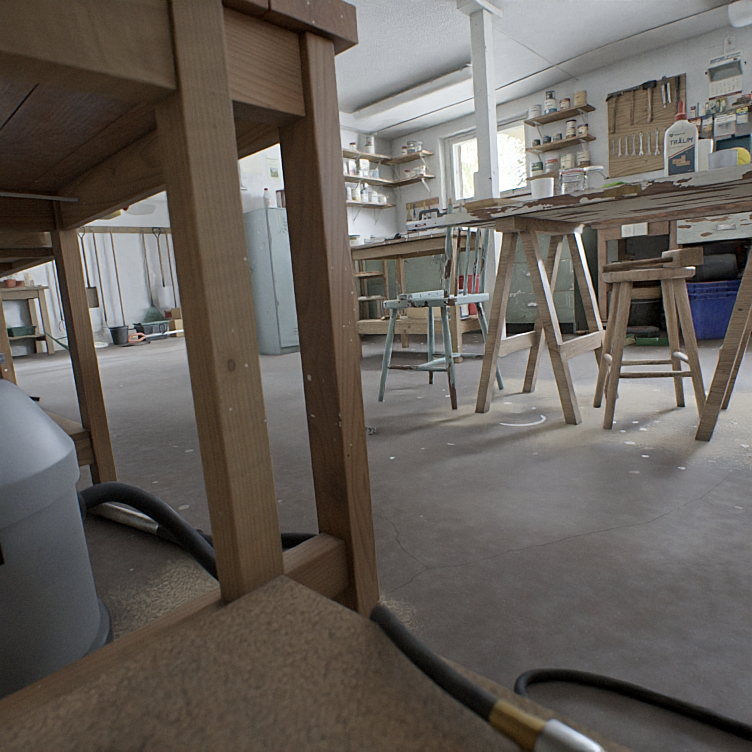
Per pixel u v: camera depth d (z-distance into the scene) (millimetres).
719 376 1411
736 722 541
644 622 736
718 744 532
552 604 798
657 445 1462
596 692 619
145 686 341
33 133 840
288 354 4371
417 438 1721
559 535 1008
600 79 4197
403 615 803
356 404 677
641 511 1076
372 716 303
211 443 435
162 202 8056
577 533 1010
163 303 8021
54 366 4953
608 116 4187
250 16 543
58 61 318
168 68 371
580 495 1180
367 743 285
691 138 1367
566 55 3887
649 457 1376
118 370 4220
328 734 293
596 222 3861
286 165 645
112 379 3717
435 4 2954
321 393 675
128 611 865
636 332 3503
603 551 936
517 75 4160
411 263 5125
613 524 1032
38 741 299
